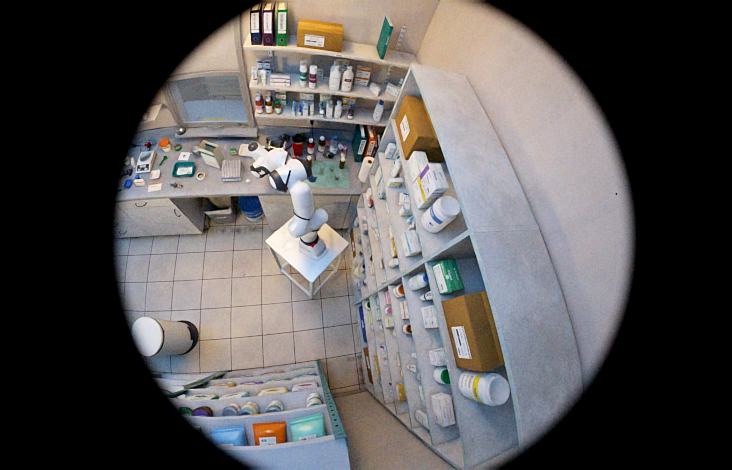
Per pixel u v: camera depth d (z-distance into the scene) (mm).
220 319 2085
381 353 1682
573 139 617
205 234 2338
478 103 961
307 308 2343
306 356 2170
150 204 1604
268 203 1930
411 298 1149
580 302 624
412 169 1076
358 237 2201
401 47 1435
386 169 1427
